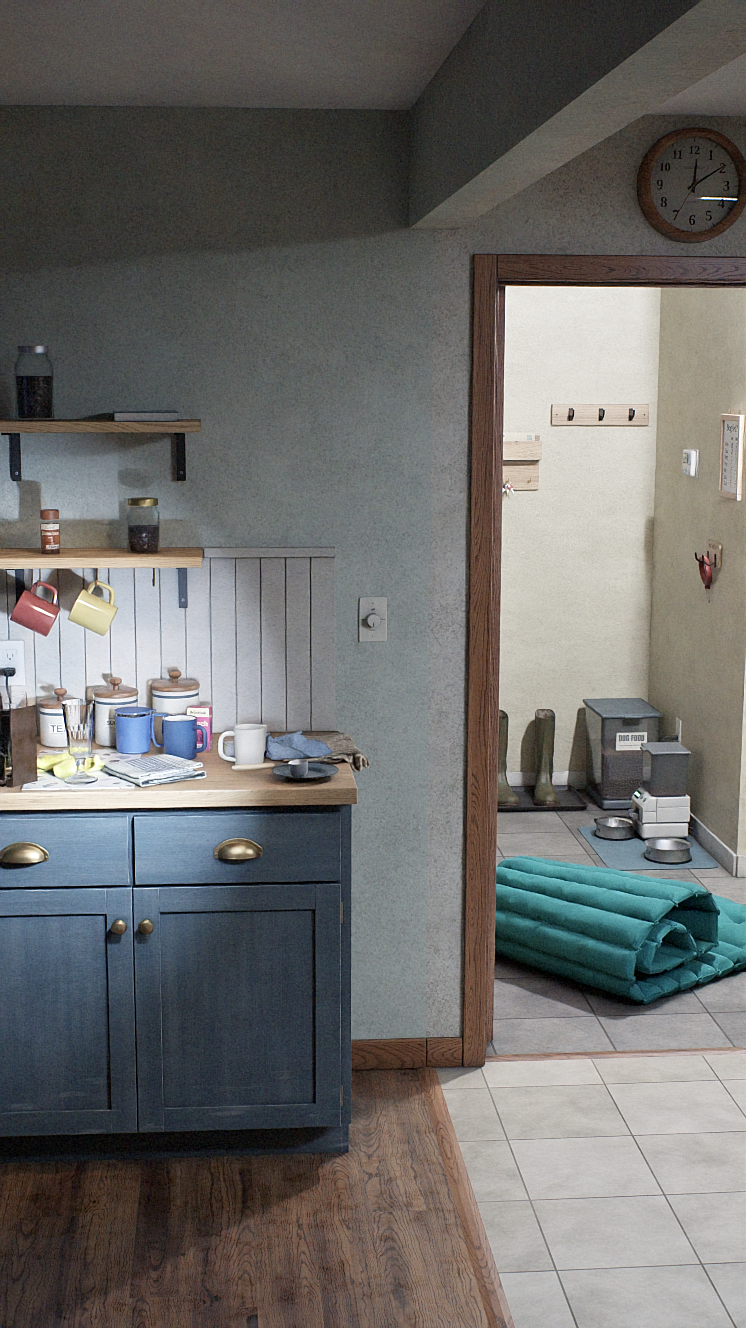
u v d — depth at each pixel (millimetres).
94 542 4205
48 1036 3811
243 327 4146
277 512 4230
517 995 5032
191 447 4185
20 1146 3941
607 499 7341
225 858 3742
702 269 4198
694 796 6779
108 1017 3814
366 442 4218
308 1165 3942
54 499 4179
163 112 4045
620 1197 3790
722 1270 3477
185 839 3751
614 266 4179
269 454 4204
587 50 2106
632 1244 3583
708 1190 3822
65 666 4242
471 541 4266
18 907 3746
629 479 7334
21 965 3777
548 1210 3730
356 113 4082
